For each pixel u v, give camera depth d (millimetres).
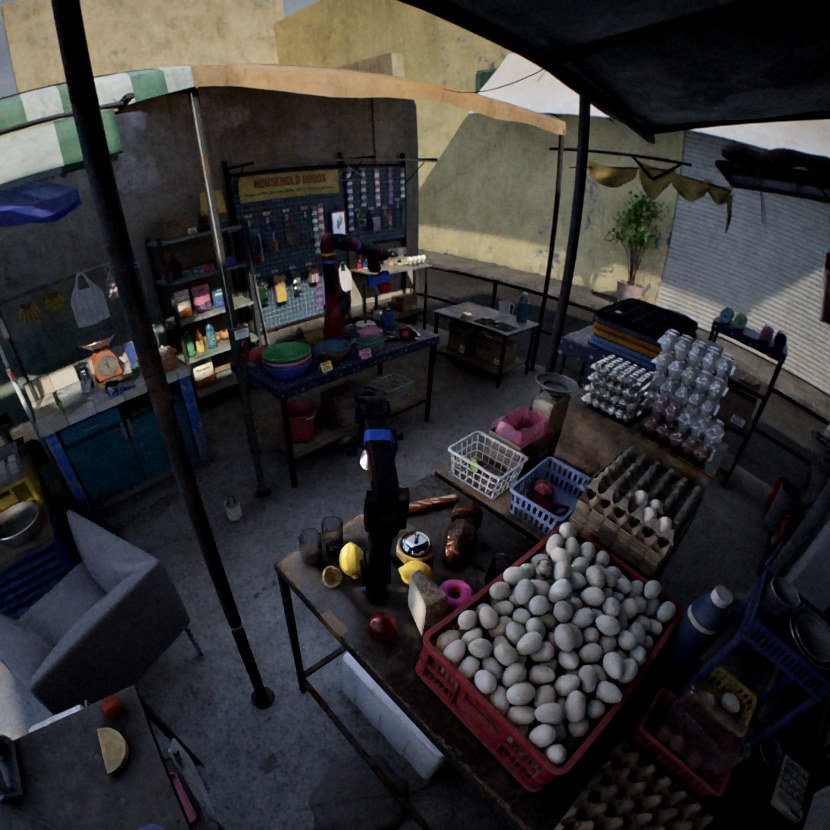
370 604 1178
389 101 3340
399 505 845
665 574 2086
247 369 2768
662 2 384
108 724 1108
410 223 4430
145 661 1725
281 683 1982
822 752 758
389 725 1613
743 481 2547
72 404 2676
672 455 1025
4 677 2108
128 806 937
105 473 2933
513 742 759
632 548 987
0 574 2212
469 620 907
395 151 3756
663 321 1372
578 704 714
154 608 1671
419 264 4354
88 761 1028
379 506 886
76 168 1234
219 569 1271
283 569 1306
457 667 902
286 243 3795
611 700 717
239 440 3557
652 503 938
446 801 1497
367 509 854
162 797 953
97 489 2962
